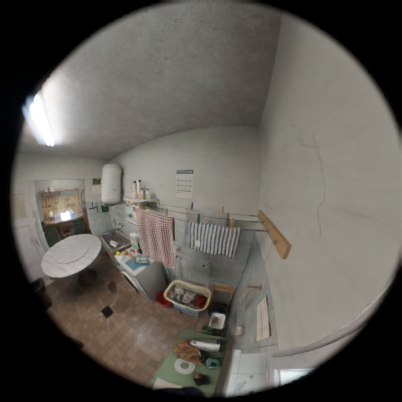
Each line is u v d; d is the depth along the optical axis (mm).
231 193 948
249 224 927
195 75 270
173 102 505
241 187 918
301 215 223
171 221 574
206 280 1076
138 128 772
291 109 192
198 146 987
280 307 129
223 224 773
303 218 209
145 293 784
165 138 1090
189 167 1035
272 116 394
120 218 1598
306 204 202
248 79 266
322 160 124
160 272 1202
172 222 615
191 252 1139
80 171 861
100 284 578
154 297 904
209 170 982
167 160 1103
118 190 1286
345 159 54
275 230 378
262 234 630
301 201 231
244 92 386
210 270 1100
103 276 794
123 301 580
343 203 68
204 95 457
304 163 207
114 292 638
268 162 614
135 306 614
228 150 913
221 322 358
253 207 904
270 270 336
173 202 1128
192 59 153
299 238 208
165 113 632
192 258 1104
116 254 969
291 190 304
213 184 985
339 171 75
